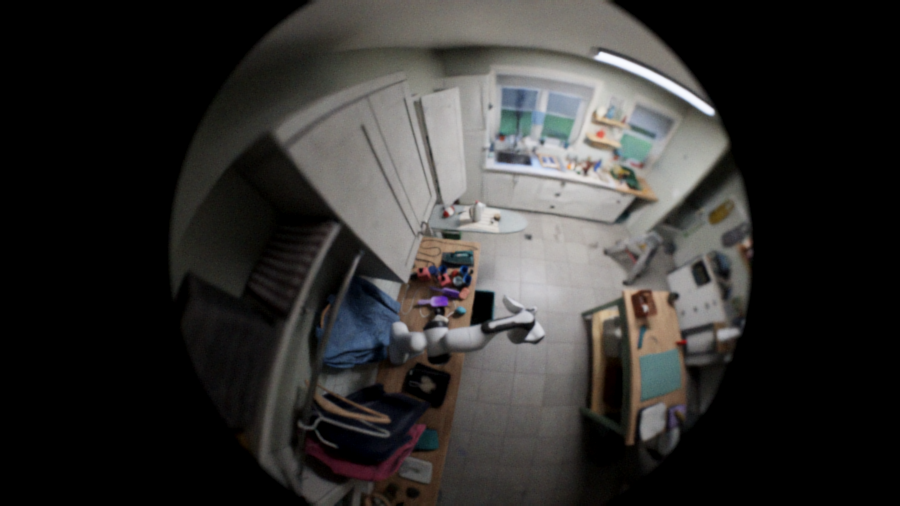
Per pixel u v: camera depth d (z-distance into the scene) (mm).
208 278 187
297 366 459
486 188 2590
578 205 2445
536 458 1089
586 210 2484
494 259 2489
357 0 108
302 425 241
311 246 329
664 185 1593
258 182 277
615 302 1316
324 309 587
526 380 1622
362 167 437
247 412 124
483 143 1932
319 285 616
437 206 1879
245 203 283
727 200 826
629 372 884
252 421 125
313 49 242
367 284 833
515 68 1387
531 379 1620
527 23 361
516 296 2173
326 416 397
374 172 497
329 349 568
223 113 137
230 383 115
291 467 196
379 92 396
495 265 2437
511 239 2641
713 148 644
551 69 1288
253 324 196
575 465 930
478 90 1371
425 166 885
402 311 1295
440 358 635
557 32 413
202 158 129
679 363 708
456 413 1497
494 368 1742
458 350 620
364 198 475
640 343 909
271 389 182
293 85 295
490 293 1569
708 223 1243
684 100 750
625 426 661
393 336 817
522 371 1684
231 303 176
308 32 140
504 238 2662
